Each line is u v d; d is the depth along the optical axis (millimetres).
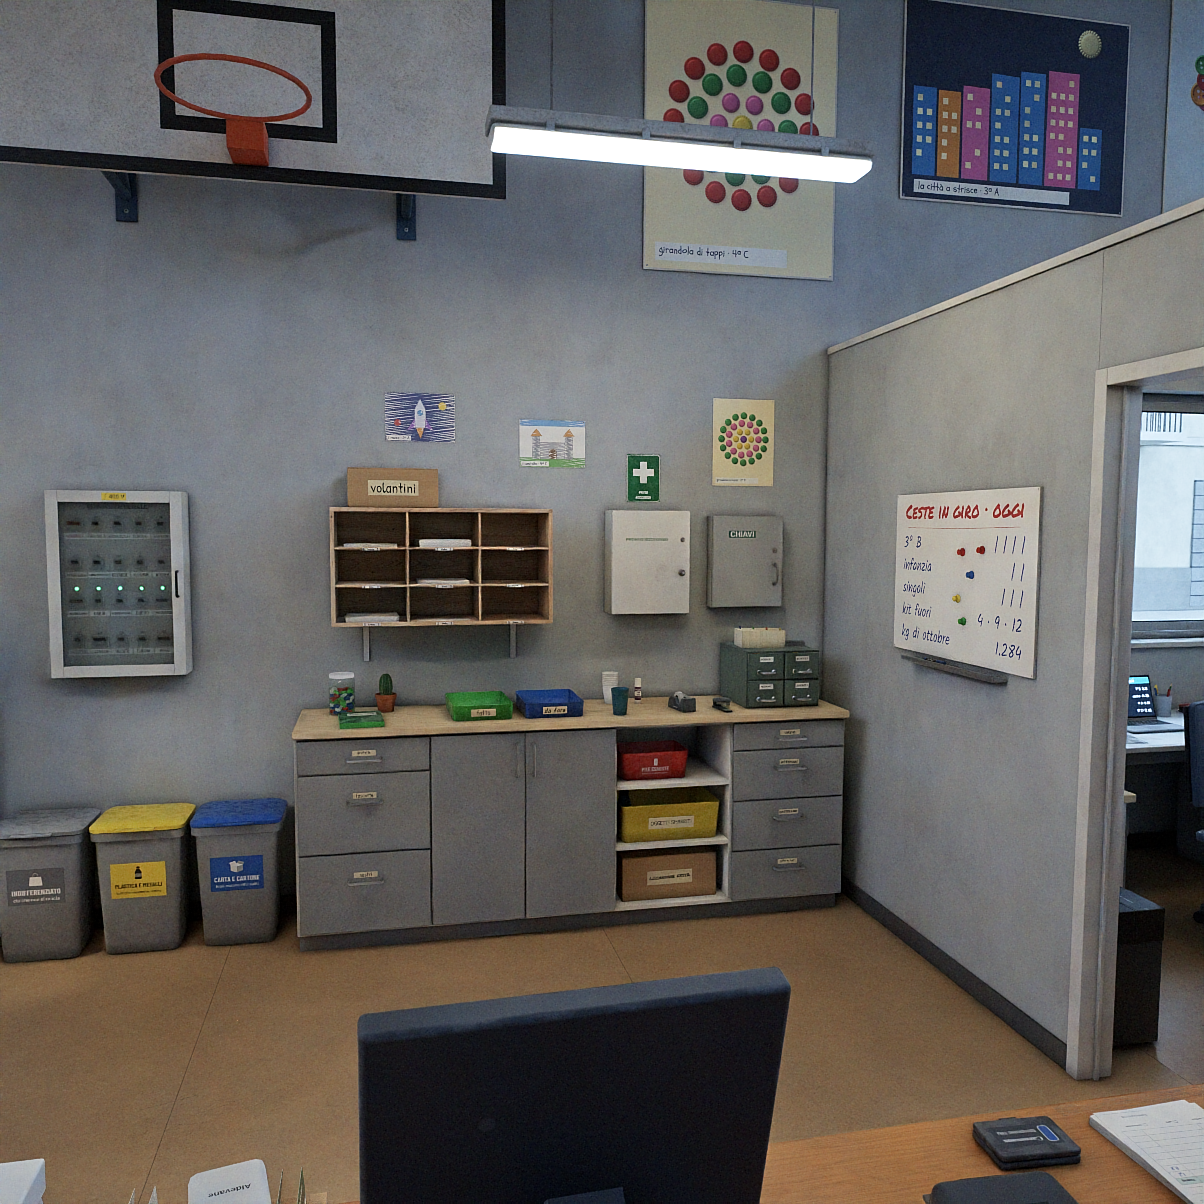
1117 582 2915
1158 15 4907
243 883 3966
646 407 4498
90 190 3940
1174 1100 1328
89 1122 2800
